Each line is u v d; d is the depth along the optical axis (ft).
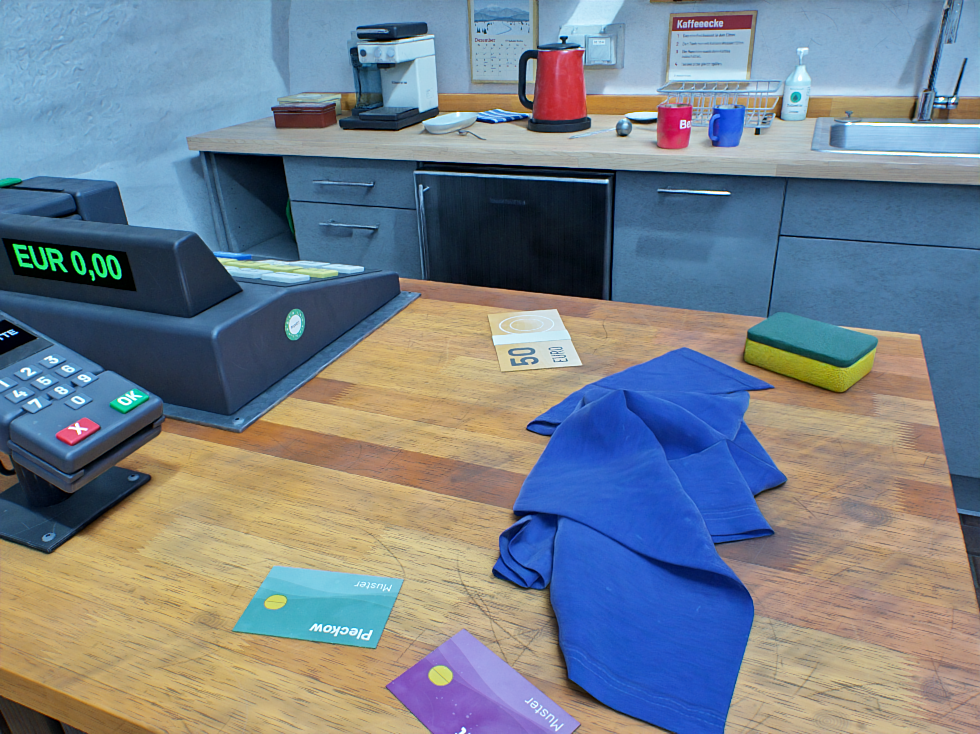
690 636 1.320
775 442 1.875
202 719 1.218
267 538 1.621
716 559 1.425
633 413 1.722
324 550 1.578
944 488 1.681
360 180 7.046
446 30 8.071
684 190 5.788
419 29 7.320
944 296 5.523
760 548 1.528
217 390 2.055
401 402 2.139
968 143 6.262
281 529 1.647
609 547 1.470
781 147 5.785
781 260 5.864
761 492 1.695
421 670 1.284
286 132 7.462
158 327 2.044
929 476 1.723
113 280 2.097
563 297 2.815
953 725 1.154
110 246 2.045
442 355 2.406
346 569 1.523
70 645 1.372
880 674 1.242
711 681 1.234
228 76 8.162
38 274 2.213
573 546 1.456
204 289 2.070
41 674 1.315
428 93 7.666
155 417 1.650
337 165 7.073
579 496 1.593
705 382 2.155
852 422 1.944
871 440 1.865
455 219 6.682
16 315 2.263
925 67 6.565
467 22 7.947
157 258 1.994
